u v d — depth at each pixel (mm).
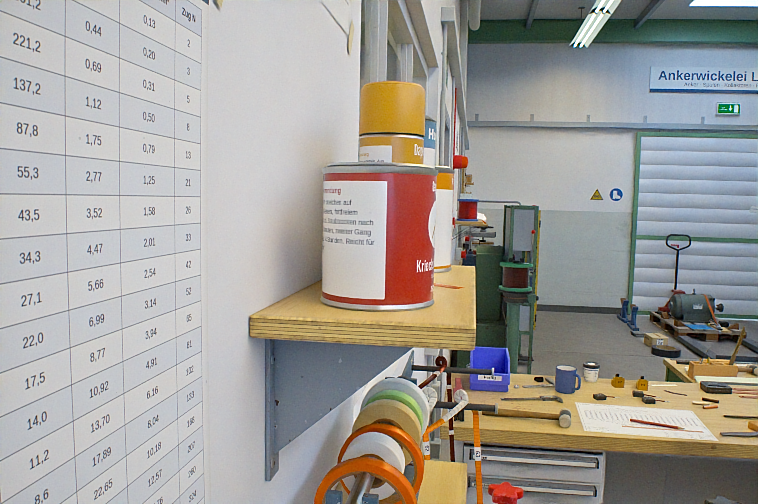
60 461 246
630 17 8260
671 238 8612
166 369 335
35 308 230
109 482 282
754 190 8390
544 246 8969
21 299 222
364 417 697
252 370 473
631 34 8411
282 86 521
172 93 330
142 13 296
